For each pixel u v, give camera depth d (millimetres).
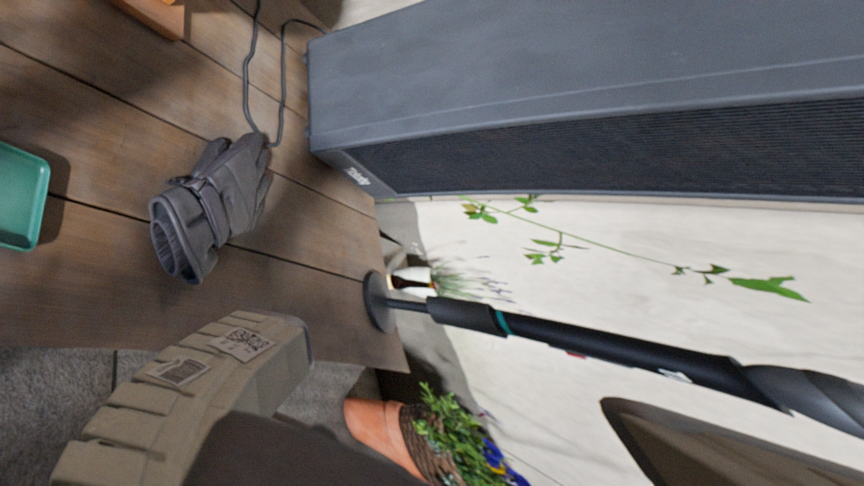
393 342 880
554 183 776
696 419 111
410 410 2046
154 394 96
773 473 104
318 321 731
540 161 724
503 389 2210
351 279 869
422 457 1948
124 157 532
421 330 2315
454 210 2424
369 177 865
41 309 417
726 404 2012
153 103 589
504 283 2162
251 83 769
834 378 670
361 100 780
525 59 659
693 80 589
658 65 602
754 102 574
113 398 95
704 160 675
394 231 2570
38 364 1231
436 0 764
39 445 1185
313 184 831
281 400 118
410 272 2244
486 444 1934
